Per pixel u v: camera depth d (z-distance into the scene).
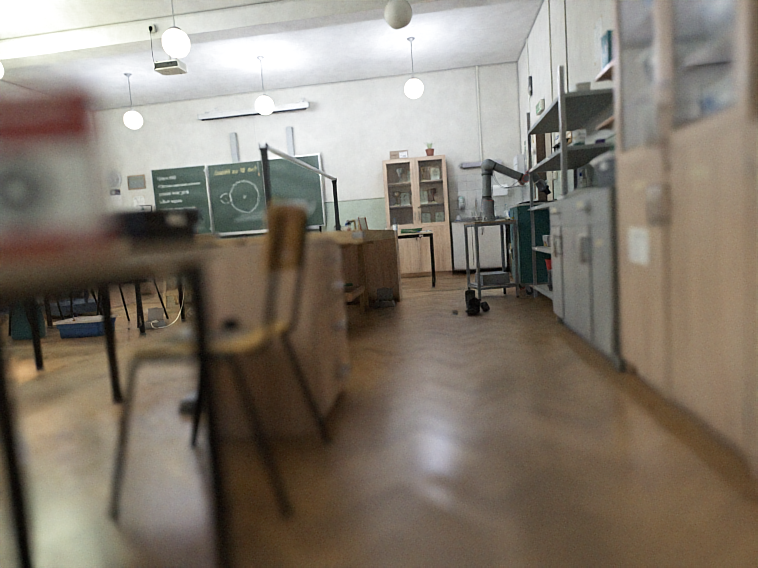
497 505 1.318
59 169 0.635
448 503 1.345
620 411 1.897
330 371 1.969
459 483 1.447
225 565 1.005
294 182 8.604
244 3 5.473
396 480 1.492
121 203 9.187
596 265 2.542
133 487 1.570
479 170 8.319
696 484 1.349
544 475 1.457
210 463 0.985
